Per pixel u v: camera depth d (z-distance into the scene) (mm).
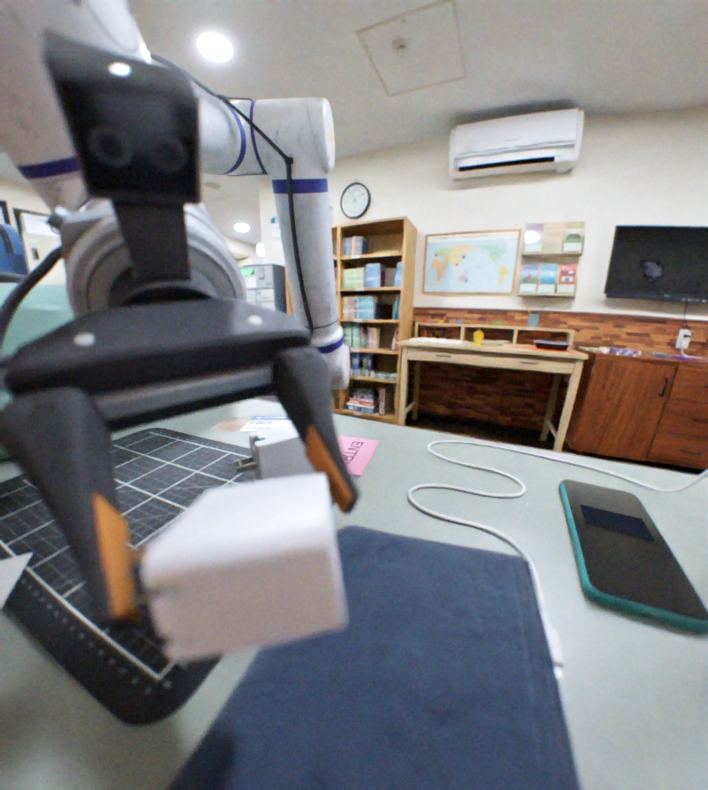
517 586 152
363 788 76
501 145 1535
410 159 1934
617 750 91
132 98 71
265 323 126
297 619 60
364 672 112
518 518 238
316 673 113
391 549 184
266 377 131
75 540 59
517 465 329
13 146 111
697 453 1371
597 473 310
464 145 1611
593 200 1583
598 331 1772
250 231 4079
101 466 79
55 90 62
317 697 104
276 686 106
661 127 1328
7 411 70
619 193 1516
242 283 168
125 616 57
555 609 156
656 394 1414
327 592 61
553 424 2055
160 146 85
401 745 87
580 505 239
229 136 439
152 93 73
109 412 96
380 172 2044
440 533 221
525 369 1621
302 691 106
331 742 89
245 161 510
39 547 177
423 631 130
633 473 308
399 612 140
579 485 270
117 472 283
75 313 126
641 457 1526
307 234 610
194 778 76
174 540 59
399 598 148
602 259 1656
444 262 2049
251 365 128
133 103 72
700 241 1367
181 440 367
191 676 116
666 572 165
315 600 60
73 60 59
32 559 166
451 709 98
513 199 1760
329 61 1213
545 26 961
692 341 1560
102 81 65
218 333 112
